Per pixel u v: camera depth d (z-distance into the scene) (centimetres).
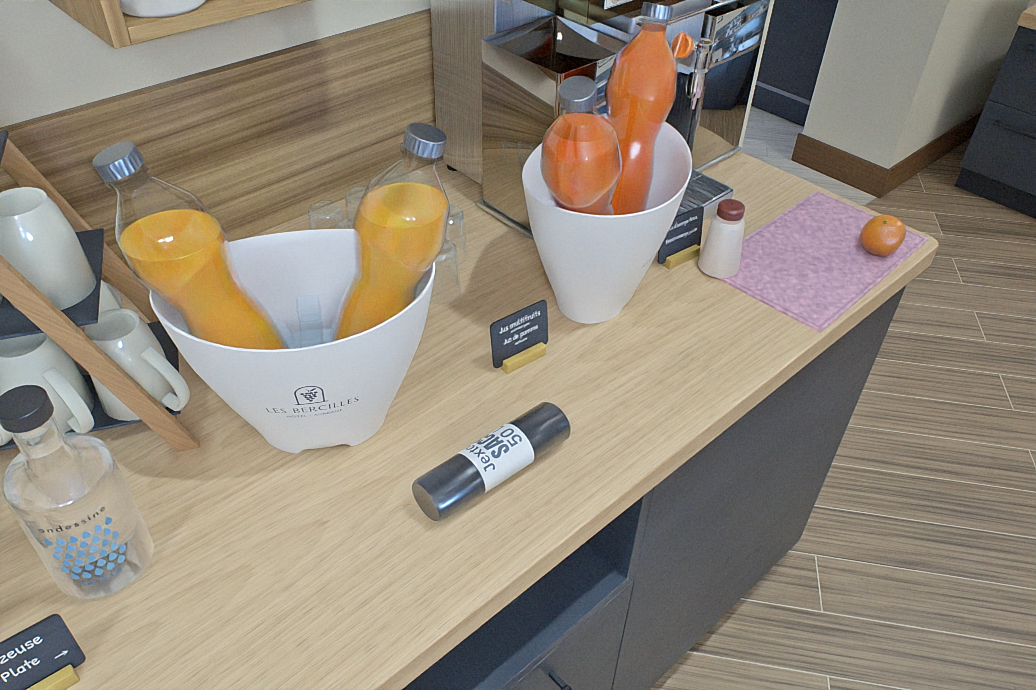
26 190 80.9
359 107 130.1
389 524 87.9
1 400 68.1
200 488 91.0
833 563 193.5
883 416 230.3
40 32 96.3
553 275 107.0
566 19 123.9
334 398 85.4
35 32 95.9
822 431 147.8
